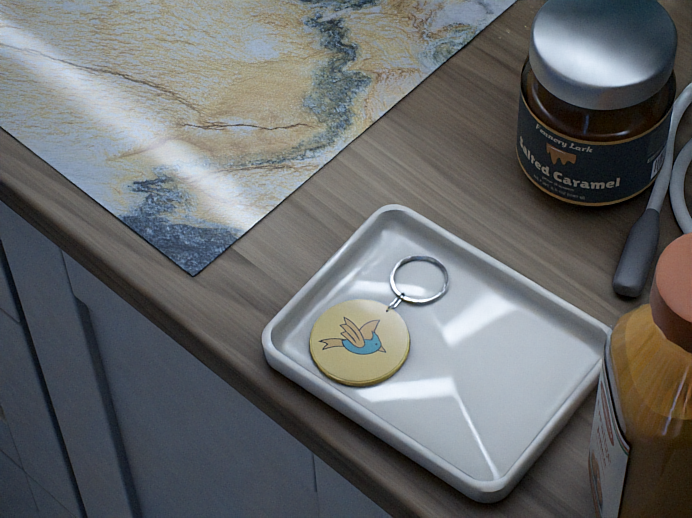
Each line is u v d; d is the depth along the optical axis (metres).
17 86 0.920
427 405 0.803
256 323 0.835
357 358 0.814
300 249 0.859
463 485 0.771
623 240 0.856
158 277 0.852
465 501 0.780
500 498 0.773
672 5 0.939
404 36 0.932
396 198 0.874
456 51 0.925
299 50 0.928
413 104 0.907
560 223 0.862
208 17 0.943
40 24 0.944
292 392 0.814
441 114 0.903
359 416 0.791
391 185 0.879
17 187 0.885
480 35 0.932
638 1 0.821
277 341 0.822
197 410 0.948
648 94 0.804
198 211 0.872
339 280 0.842
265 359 0.818
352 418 0.797
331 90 0.912
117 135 0.900
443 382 0.809
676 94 0.905
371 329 0.823
